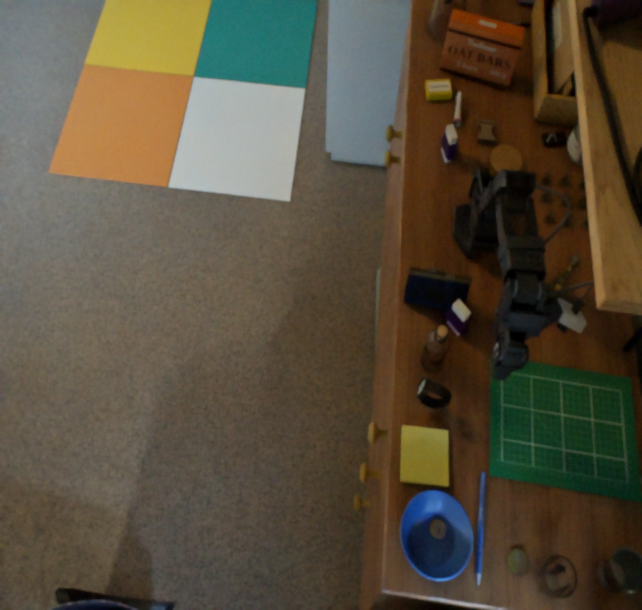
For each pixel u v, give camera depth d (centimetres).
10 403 186.0
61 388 188.0
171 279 203.1
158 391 187.6
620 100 74.1
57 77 239.0
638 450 98.1
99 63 241.2
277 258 206.3
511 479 96.2
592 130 72.2
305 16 251.6
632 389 102.2
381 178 219.6
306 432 182.4
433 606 102.4
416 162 121.0
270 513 173.1
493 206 98.1
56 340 194.4
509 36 120.7
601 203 68.1
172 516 172.8
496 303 108.6
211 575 166.6
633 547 92.2
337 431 182.5
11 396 186.9
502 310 83.1
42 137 227.1
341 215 213.2
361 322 196.8
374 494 131.5
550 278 110.6
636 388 102.3
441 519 93.3
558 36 126.1
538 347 105.2
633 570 87.8
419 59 132.1
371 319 197.3
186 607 163.4
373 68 186.7
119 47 244.7
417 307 108.3
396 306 108.5
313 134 227.6
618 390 101.9
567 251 112.9
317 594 164.7
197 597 164.4
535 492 95.4
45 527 171.6
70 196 216.5
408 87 128.9
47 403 186.0
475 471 96.8
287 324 196.6
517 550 91.7
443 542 92.0
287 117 230.2
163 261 205.9
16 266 205.1
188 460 179.1
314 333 195.3
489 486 95.8
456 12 123.3
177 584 165.7
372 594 114.2
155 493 175.3
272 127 228.3
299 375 189.6
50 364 191.1
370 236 209.8
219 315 197.9
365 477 122.0
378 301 197.2
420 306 108.4
